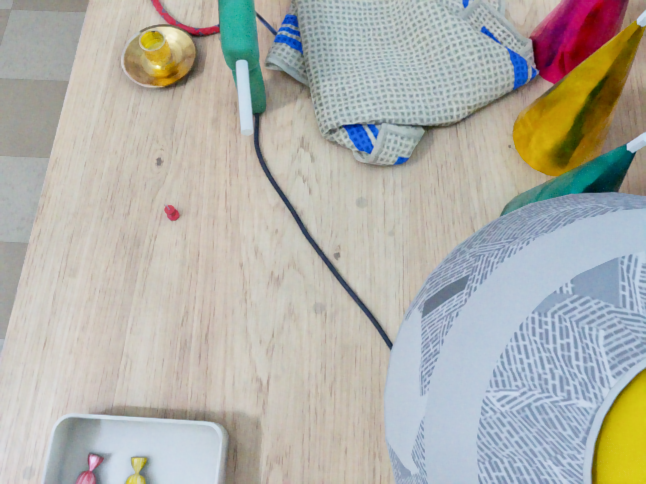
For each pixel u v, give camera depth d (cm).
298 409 49.0
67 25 156.8
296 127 58.5
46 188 56.8
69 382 50.2
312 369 50.2
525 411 23.3
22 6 159.4
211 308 52.2
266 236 54.5
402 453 29.8
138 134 58.6
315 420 48.7
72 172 57.3
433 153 57.2
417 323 30.9
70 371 50.6
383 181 56.2
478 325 25.9
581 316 23.6
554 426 22.5
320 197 55.8
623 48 43.2
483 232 32.3
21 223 136.9
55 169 57.5
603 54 44.8
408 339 31.2
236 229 54.8
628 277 23.9
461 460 25.0
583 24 53.5
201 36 62.7
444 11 56.7
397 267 53.2
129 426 48.5
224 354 50.8
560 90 50.1
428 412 26.8
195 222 55.2
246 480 47.2
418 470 27.8
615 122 57.9
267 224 54.9
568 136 51.5
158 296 52.7
